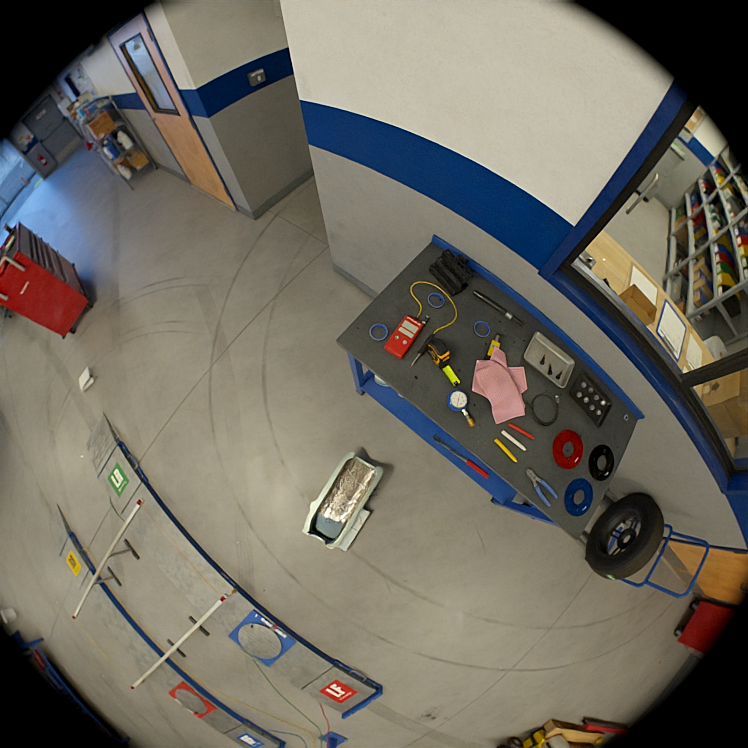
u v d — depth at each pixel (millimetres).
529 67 335
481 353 1028
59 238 2590
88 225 2550
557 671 1323
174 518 1720
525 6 188
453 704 1329
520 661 1397
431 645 1494
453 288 1047
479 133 597
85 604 1503
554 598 1516
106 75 1047
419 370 1021
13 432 1918
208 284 2149
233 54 934
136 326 2100
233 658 1473
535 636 1447
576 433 937
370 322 1067
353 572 1648
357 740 1244
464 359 1025
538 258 834
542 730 1086
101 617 1427
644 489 1221
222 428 1881
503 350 1029
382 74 572
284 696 1386
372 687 1373
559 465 917
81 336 2124
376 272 1728
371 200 1181
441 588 1600
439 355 949
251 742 1154
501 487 1552
